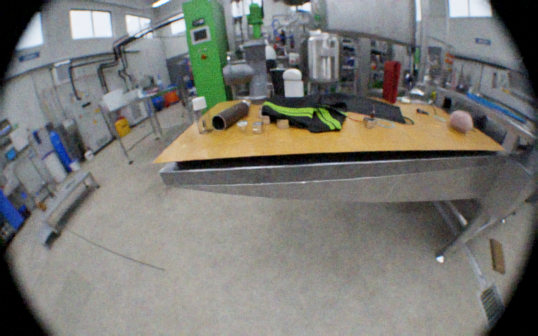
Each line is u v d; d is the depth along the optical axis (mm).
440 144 253
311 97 429
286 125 352
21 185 979
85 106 2423
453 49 2328
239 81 522
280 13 5271
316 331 534
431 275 576
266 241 1030
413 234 855
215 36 1932
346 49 2855
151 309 608
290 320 603
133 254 918
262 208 1277
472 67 1891
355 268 784
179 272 844
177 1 4643
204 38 1936
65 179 2071
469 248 569
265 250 975
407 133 304
